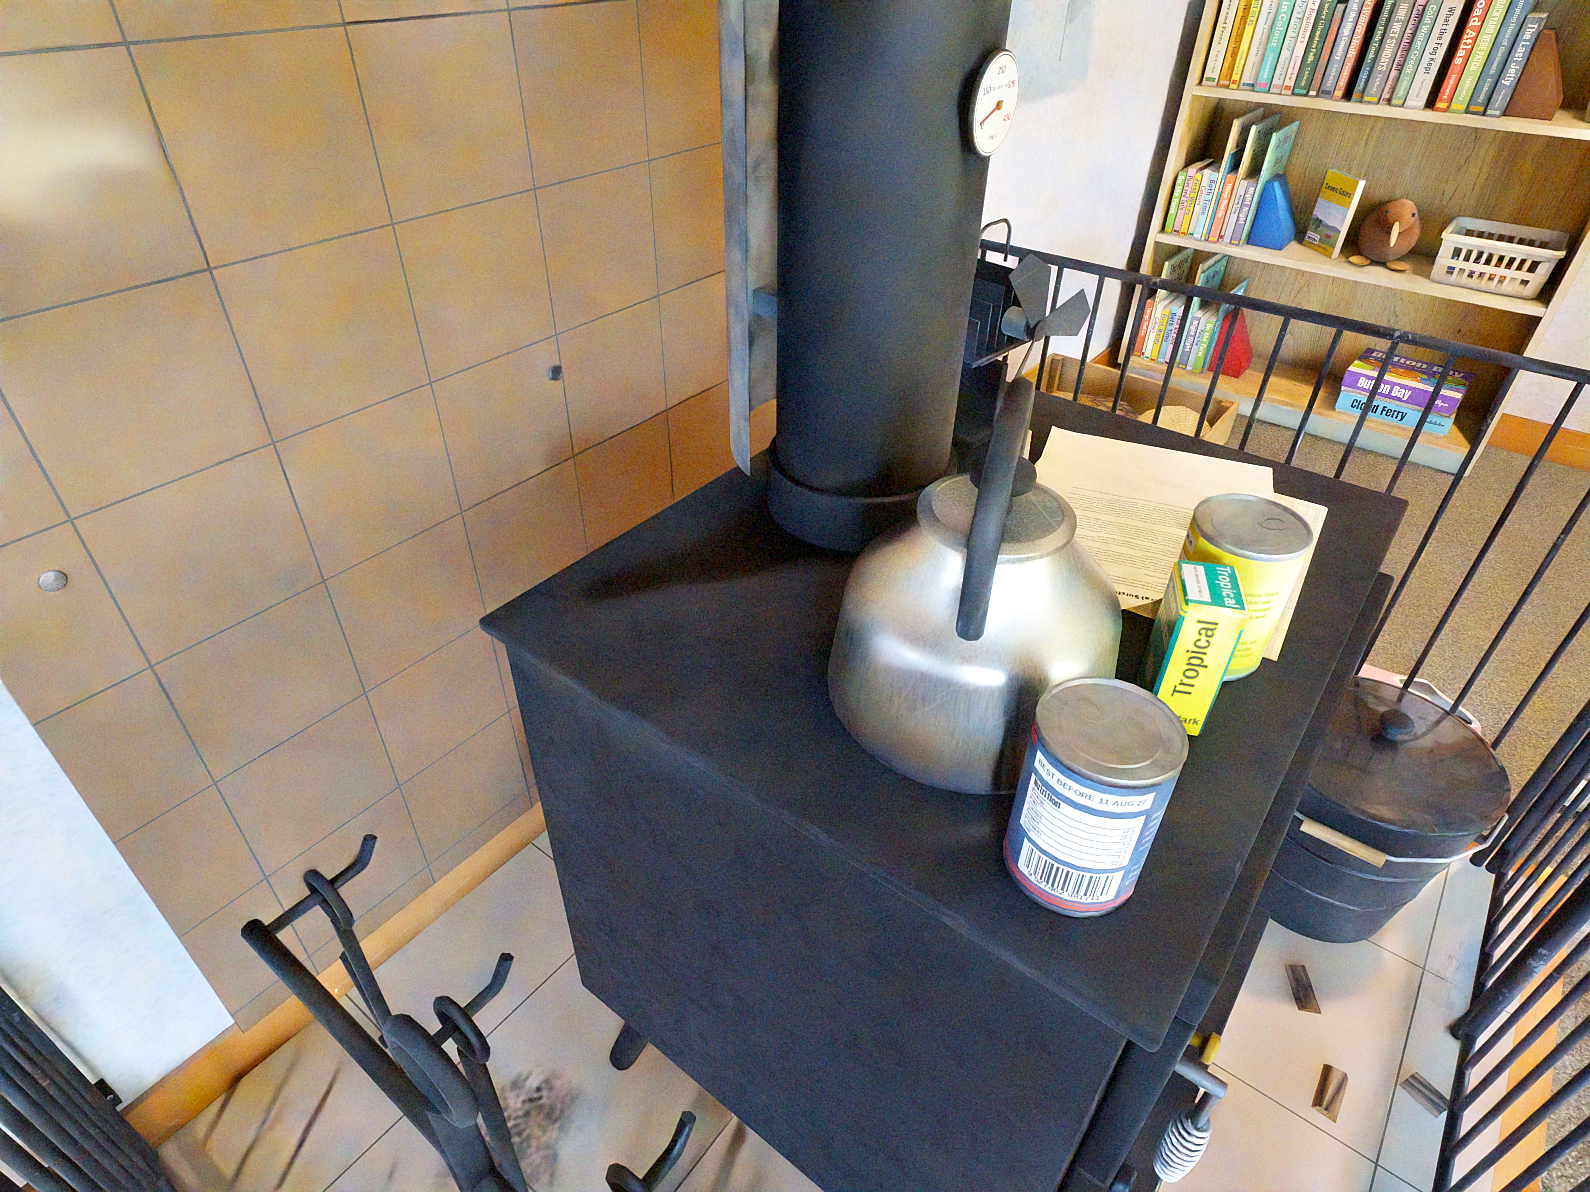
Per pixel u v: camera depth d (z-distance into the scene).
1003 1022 0.541
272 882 0.992
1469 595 1.911
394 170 0.802
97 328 0.675
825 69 0.577
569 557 1.165
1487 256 2.197
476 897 1.298
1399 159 2.252
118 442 0.714
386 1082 0.447
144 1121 1.014
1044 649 0.519
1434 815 1.082
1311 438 2.453
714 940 0.740
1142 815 0.451
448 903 1.279
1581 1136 0.760
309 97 0.727
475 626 1.083
